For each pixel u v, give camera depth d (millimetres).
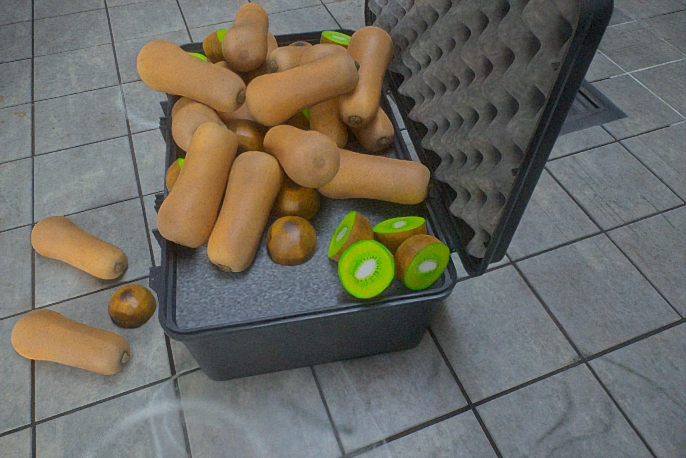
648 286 676
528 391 585
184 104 603
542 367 604
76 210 758
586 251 713
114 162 823
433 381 592
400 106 670
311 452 542
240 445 546
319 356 575
